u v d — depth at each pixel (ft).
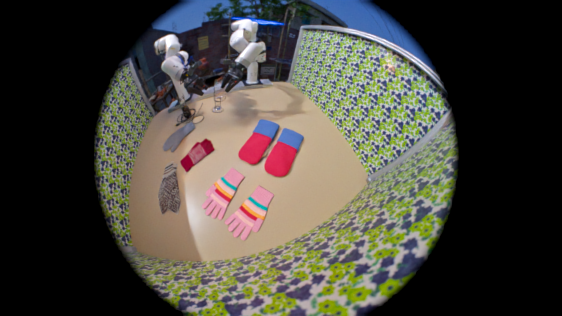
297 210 1.250
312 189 1.426
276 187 1.380
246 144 1.570
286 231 1.091
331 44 1.241
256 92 2.625
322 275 0.265
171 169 1.147
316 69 2.091
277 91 2.807
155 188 0.941
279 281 0.320
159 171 1.108
